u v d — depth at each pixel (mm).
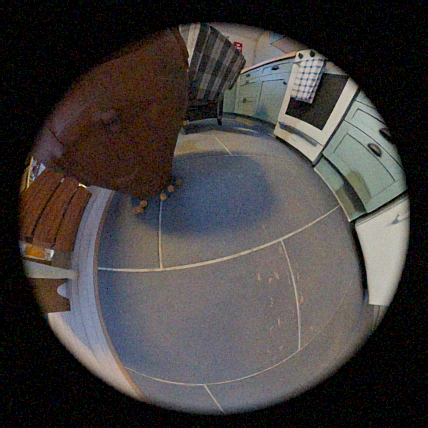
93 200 264
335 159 192
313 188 289
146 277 148
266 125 655
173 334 91
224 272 161
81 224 194
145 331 81
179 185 263
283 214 219
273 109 410
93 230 186
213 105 520
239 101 714
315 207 236
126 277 140
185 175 284
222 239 191
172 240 189
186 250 180
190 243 187
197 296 139
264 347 65
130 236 188
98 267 135
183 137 506
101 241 172
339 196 260
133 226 201
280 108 341
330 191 305
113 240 179
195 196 242
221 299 137
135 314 100
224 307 129
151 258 168
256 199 239
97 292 93
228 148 388
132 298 119
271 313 112
